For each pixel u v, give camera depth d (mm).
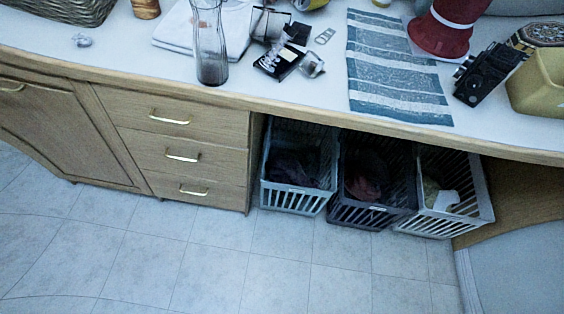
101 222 1405
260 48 832
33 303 1222
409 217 1387
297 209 1567
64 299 1230
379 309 1357
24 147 1142
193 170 1110
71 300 1229
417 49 901
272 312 1298
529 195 1171
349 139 1837
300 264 1423
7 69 774
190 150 989
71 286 1253
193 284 1318
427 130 746
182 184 1226
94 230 1381
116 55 752
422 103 792
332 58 848
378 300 1378
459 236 1521
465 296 1407
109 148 1065
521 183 1211
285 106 732
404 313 1360
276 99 740
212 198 1315
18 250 1311
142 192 1379
